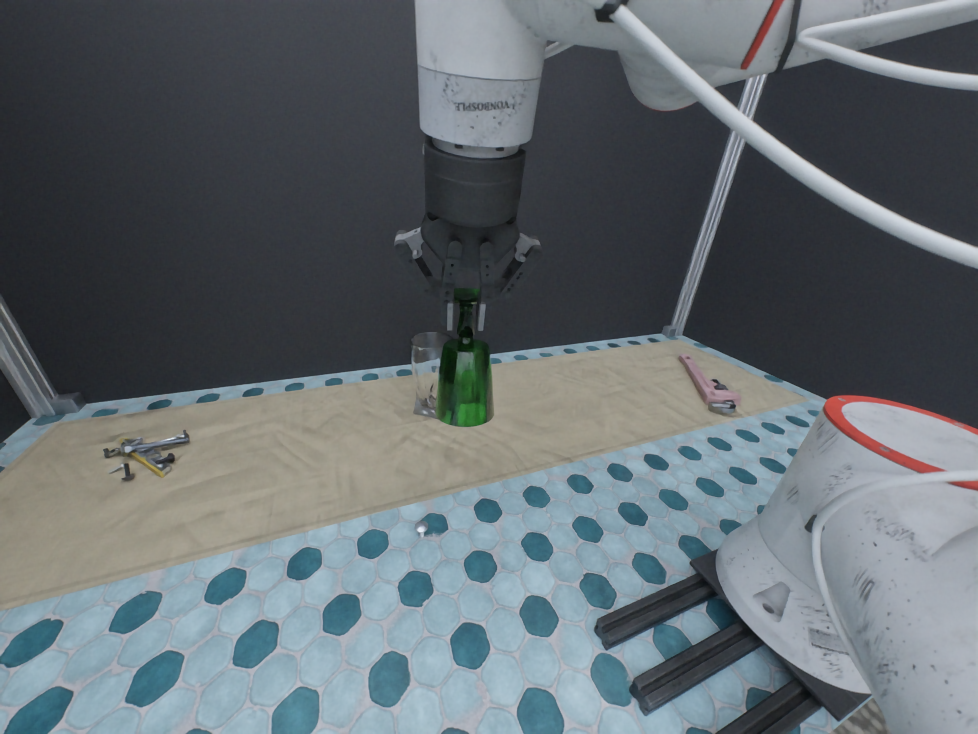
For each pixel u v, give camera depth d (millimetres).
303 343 733
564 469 553
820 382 799
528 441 608
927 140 617
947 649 166
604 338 1039
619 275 957
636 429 655
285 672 310
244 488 487
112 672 304
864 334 722
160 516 442
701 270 1020
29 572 374
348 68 571
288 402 676
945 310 621
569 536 447
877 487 210
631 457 586
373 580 385
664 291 1044
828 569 248
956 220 598
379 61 581
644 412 708
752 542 354
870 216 135
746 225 903
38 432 568
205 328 657
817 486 283
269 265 651
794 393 810
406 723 285
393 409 673
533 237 321
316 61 554
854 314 732
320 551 412
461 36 187
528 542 436
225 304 652
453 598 373
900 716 173
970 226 586
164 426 595
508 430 633
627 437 632
